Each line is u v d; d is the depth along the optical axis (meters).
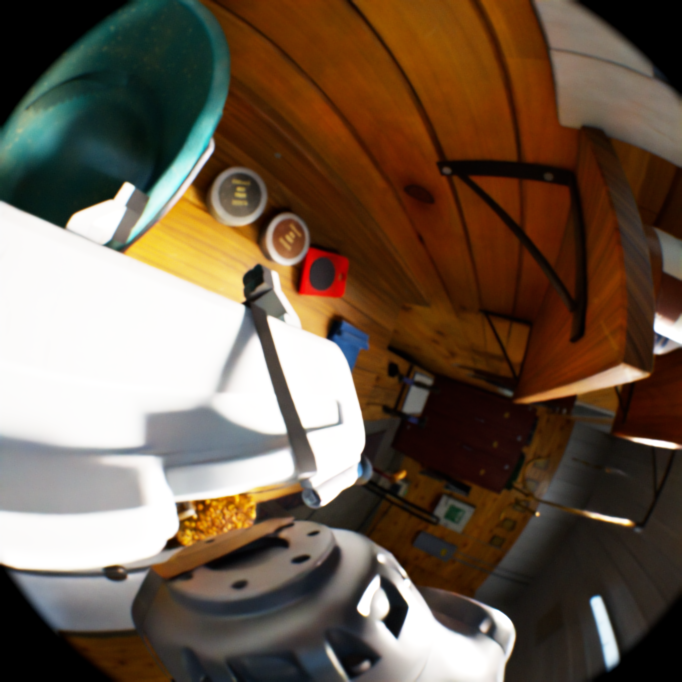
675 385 0.138
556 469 2.521
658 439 0.151
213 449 0.052
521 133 0.118
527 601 1.569
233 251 0.287
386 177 0.266
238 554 0.061
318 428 0.104
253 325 0.088
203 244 0.250
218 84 0.065
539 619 0.965
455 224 0.303
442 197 0.260
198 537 0.203
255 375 0.079
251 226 0.294
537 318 0.404
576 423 2.532
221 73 0.061
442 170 0.204
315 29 0.066
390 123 0.171
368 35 0.071
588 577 0.861
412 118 0.156
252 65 0.106
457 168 0.190
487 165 0.169
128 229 0.058
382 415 1.819
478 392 3.151
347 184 0.301
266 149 0.226
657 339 0.099
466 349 1.114
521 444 2.617
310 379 0.111
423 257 0.443
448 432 3.242
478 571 2.546
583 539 1.514
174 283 0.059
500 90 0.086
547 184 0.154
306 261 0.367
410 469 3.835
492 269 0.372
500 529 2.681
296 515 2.139
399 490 3.591
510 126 0.117
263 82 0.131
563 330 0.165
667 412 0.146
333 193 0.299
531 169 0.143
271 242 0.301
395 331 1.389
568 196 0.149
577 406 1.776
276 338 0.099
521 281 0.359
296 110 0.174
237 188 0.233
